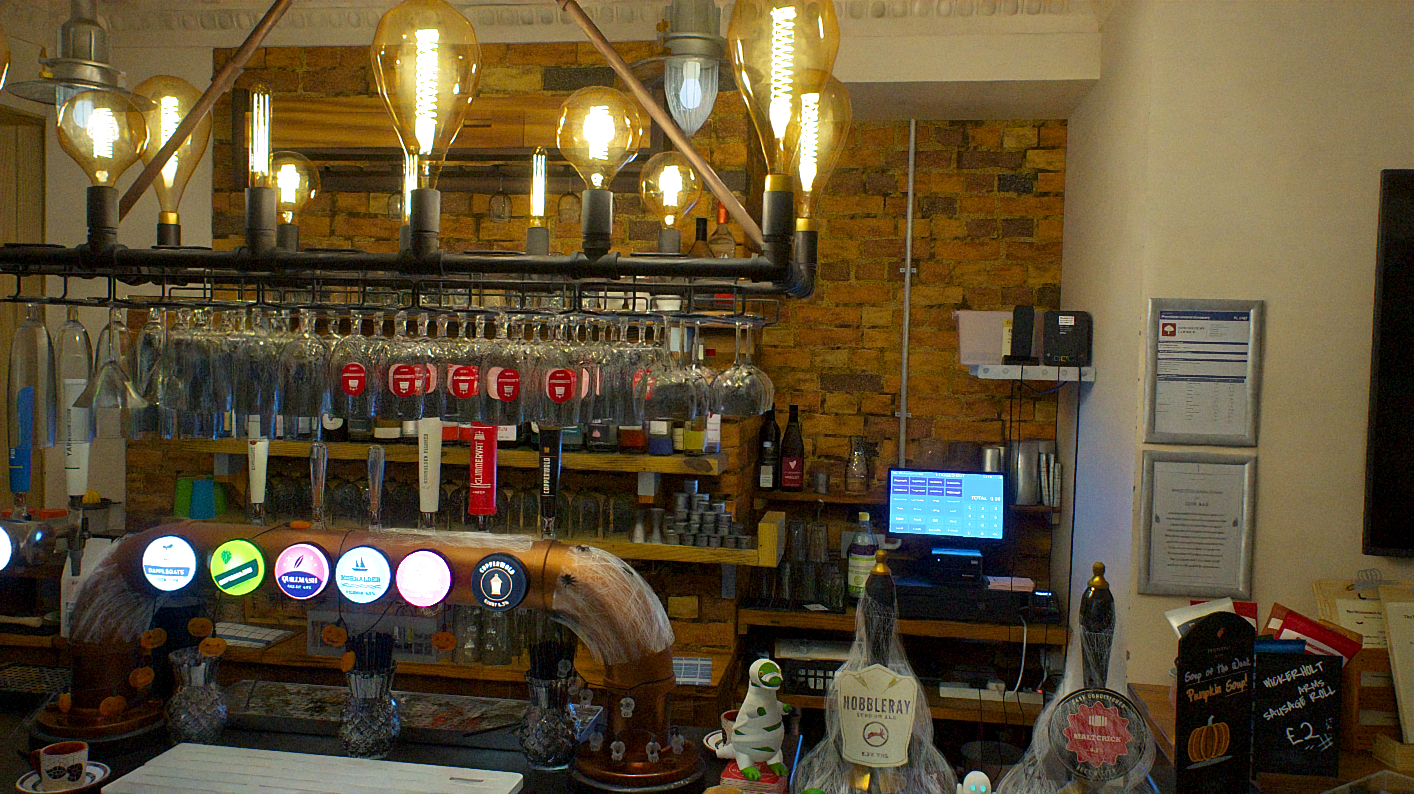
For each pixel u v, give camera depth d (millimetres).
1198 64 2541
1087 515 3169
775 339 3949
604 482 3454
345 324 3570
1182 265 2561
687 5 2576
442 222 3538
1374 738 2172
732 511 3426
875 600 1799
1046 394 3811
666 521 3330
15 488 2273
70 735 1958
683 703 3160
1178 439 2563
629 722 1852
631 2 3360
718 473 3210
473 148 3383
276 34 3582
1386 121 2484
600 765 1839
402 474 3557
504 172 3392
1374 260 2498
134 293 3713
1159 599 2593
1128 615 2608
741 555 3189
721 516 3247
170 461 3713
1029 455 3625
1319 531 2534
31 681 2293
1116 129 2937
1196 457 2558
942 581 3399
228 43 3617
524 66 3485
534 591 1863
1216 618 1815
